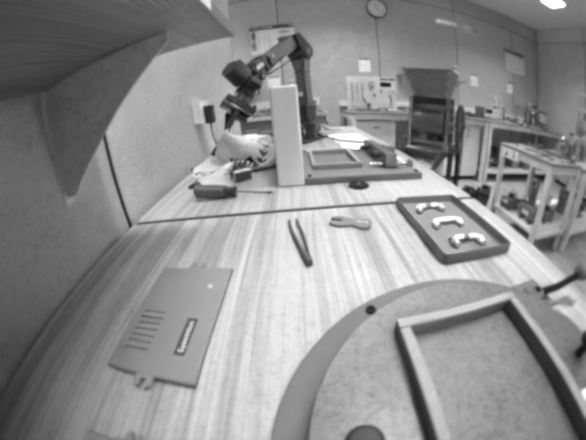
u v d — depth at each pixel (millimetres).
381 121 2675
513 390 95
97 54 177
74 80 200
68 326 196
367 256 296
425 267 263
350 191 485
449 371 125
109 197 379
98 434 95
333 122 3286
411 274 257
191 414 135
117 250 350
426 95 1738
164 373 158
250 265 300
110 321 213
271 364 178
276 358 183
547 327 124
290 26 2650
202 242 356
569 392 63
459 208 377
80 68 192
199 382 161
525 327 127
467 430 85
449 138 1865
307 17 2596
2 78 89
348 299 236
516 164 2981
